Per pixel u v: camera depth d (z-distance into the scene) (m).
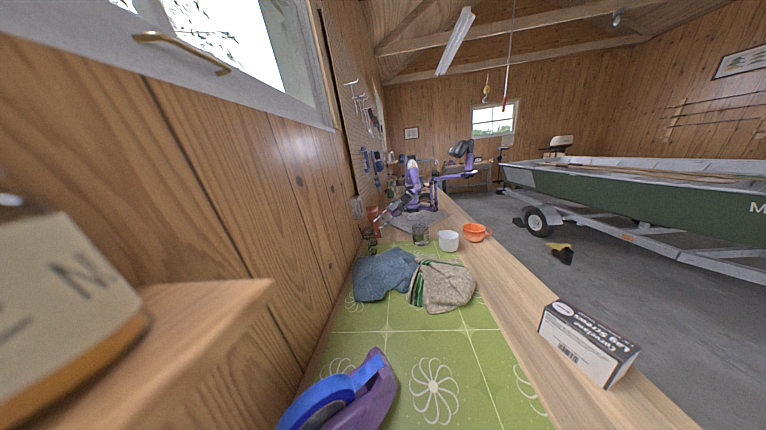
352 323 0.460
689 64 2.804
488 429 0.262
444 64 2.405
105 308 0.085
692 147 2.853
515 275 0.554
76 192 0.132
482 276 0.567
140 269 0.160
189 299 0.129
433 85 3.929
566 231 2.241
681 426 0.245
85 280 0.081
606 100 3.833
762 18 2.225
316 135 0.524
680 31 2.860
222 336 0.101
